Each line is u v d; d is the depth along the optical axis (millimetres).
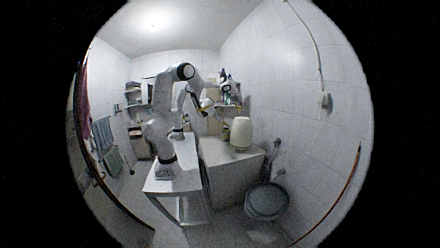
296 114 522
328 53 143
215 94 1787
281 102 641
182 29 892
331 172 224
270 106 768
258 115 951
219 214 835
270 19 391
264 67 732
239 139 755
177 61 1651
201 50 1728
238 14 614
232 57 1285
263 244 333
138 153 1612
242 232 561
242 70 1102
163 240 329
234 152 815
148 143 1781
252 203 533
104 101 668
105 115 728
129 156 1365
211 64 1910
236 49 1118
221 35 1197
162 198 952
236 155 768
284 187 598
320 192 254
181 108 1031
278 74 604
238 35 962
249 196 618
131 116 1608
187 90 875
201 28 953
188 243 392
